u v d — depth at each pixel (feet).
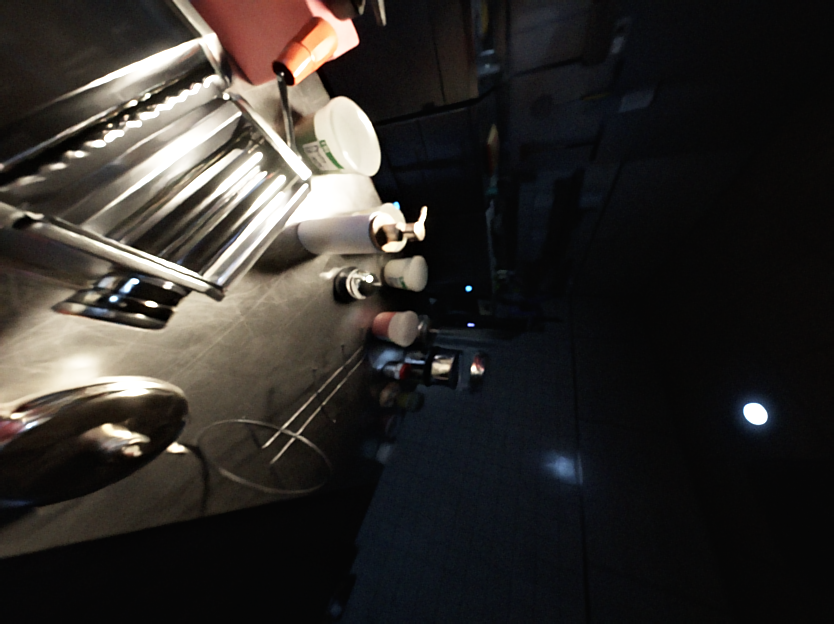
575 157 6.517
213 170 0.624
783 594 4.109
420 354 2.577
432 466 7.796
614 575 5.514
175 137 0.518
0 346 0.577
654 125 5.590
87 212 0.425
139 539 3.046
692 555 5.488
